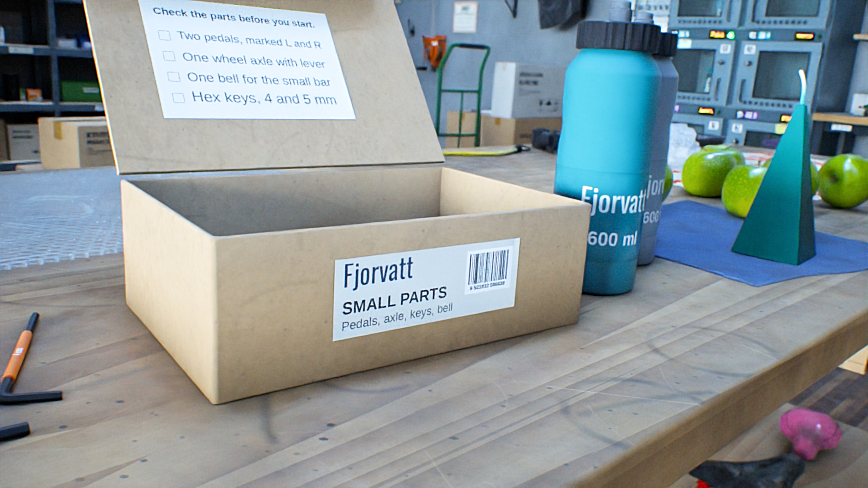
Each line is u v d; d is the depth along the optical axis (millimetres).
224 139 513
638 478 352
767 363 456
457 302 434
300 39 583
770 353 472
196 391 370
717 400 403
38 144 5367
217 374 353
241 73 541
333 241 374
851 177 1016
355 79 598
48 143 2295
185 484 291
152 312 433
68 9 5678
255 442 326
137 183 470
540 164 1331
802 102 703
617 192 548
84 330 439
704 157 1060
